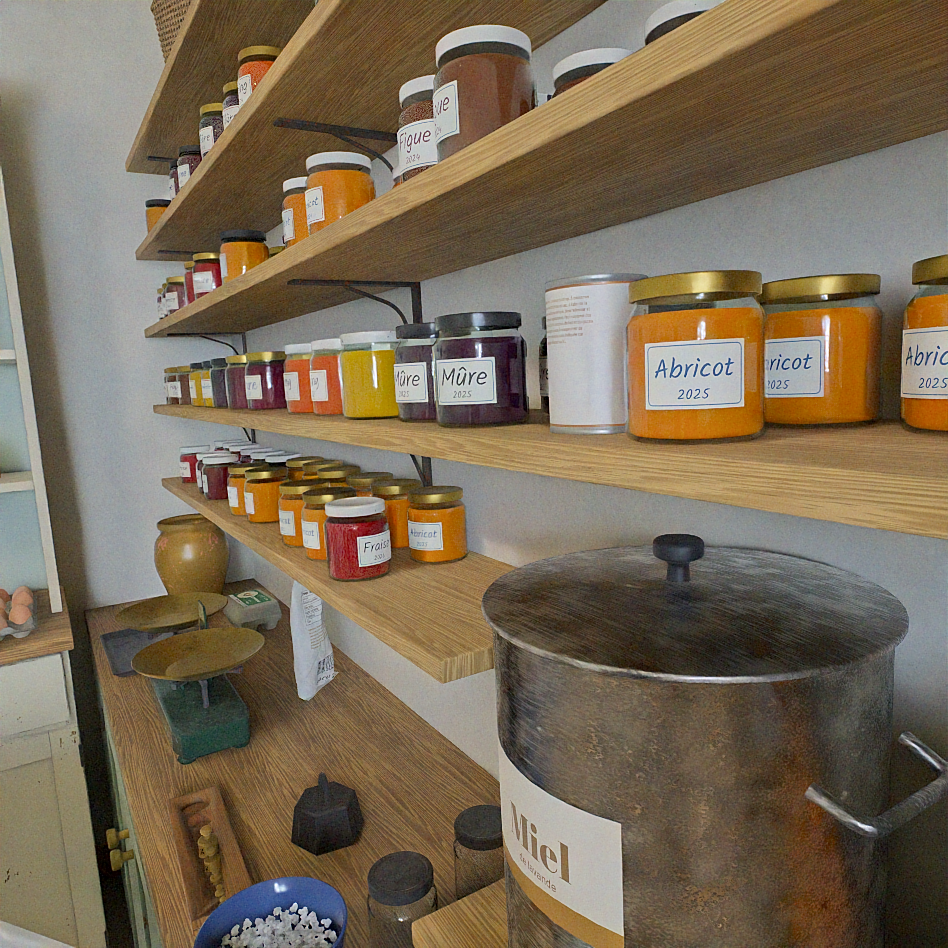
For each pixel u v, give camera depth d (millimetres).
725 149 479
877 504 294
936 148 471
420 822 972
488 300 941
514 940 500
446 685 1181
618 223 713
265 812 1013
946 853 520
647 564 541
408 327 703
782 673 365
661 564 539
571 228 727
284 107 926
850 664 374
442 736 1199
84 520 1971
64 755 1566
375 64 812
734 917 390
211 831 899
